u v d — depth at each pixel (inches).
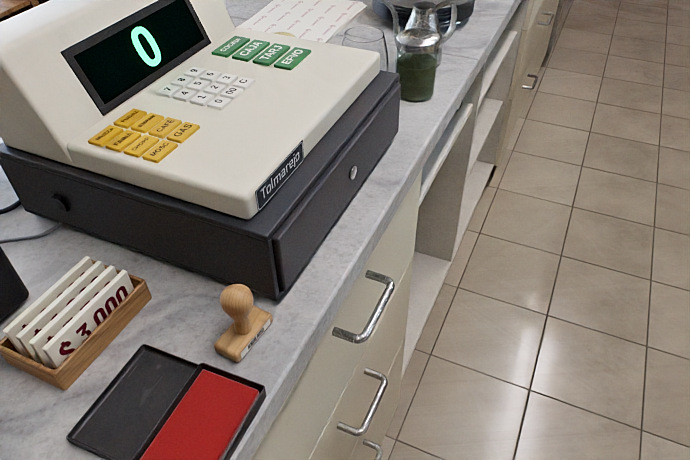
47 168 24.34
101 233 26.04
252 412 19.35
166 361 21.43
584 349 65.96
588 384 62.45
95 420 19.64
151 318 23.17
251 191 20.81
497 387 62.36
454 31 44.51
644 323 68.67
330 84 26.86
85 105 24.40
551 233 81.10
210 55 29.49
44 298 21.58
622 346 66.19
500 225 82.58
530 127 102.58
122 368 20.96
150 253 25.32
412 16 37.93
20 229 27.49
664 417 59.33
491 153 85.21
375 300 34.17
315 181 23.54
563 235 80.74
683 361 64.49
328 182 24.26
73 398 20.43
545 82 115.41
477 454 56.66
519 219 83.51
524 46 73.26
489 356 65.45
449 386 62.55
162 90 26.36
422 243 70.69
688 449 56.69
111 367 21.41
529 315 69.90
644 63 121.11
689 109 106.42
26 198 27.03
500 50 67.82
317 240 24.99
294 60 28.53
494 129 82.37
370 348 36.69
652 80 115.30
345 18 45.86
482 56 41.75
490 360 65.03
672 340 66.71
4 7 91.61
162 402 20.12
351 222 27.47
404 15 43.91
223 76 27.33
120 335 22.54
